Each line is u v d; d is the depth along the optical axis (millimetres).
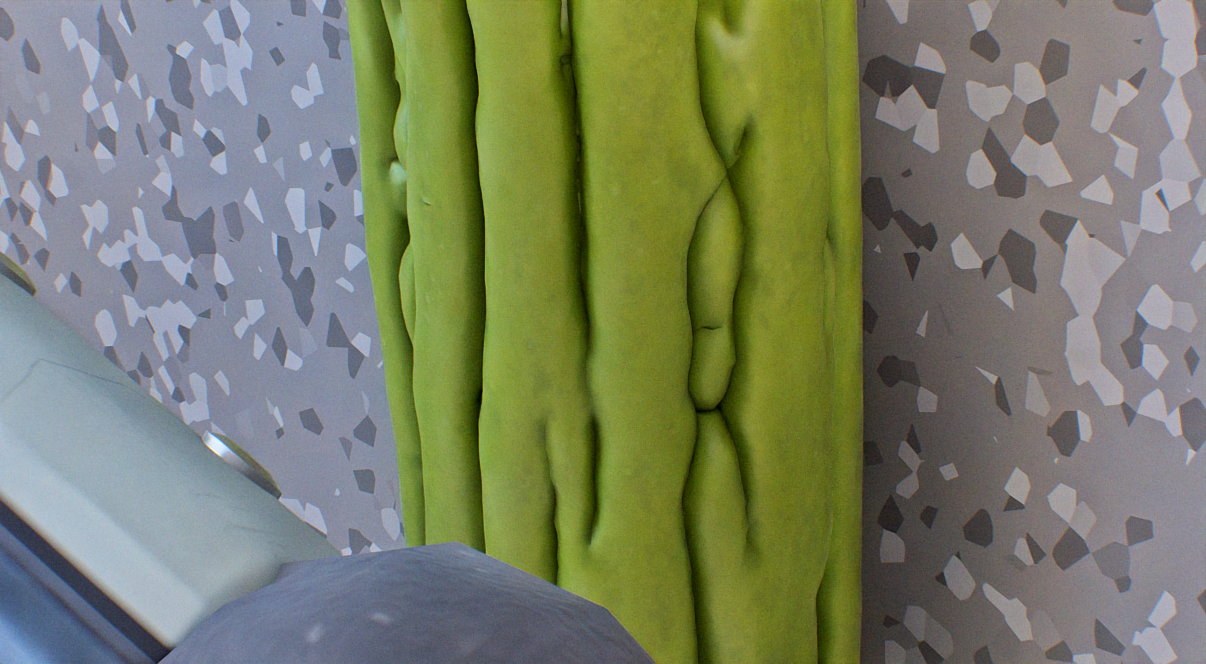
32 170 222
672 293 146
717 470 152
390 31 148
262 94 202
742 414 152
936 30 163
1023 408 169
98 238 220
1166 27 154
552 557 154
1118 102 157
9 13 217
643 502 150
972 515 174
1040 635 174
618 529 151
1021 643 175
